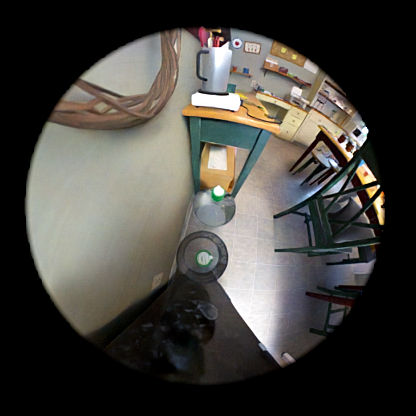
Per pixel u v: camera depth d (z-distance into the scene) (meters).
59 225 0.069
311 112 1.126
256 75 1.141
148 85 0.138
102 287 0.132
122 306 0.183
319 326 0.434
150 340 0.105
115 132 0.124
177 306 0.261
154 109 0.123
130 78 0.095
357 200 1.093
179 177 0.506
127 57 0.065
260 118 0.321
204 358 0.089
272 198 1.085
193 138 0.442
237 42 0.686
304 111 1.117
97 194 0.124
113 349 0.057
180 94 0.268
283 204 1.058
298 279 0.703
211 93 0.276
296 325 0.496
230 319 0.228
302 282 0.685
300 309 0.567
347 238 0.320
